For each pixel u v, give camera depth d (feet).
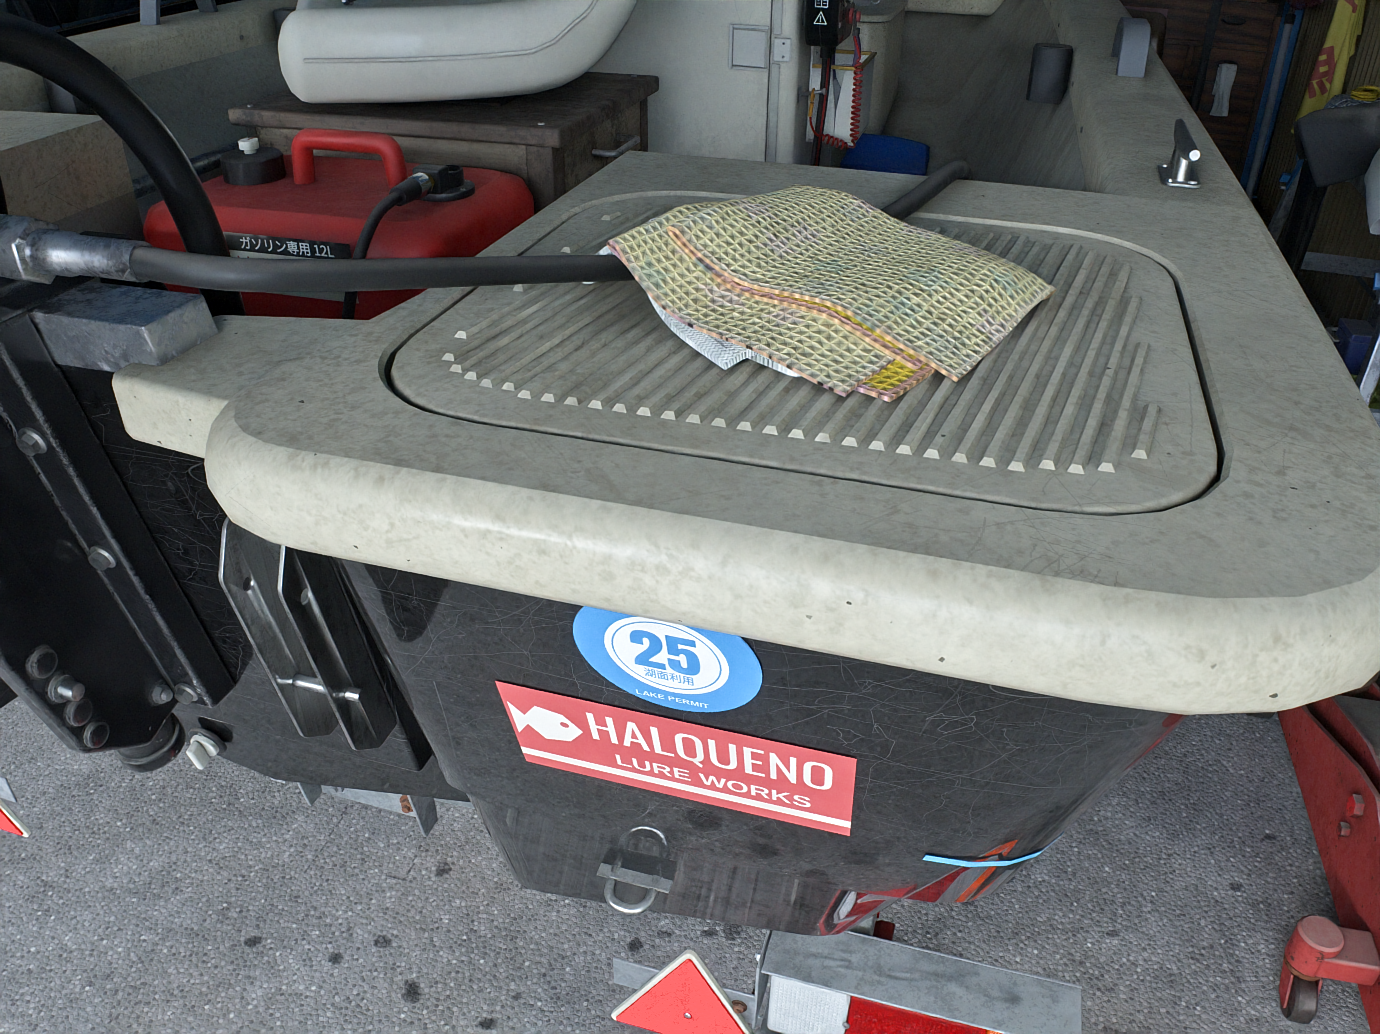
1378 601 1.301
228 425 1.649
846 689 1.702
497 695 2.065
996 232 2.513
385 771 3.283
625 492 1.481
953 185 2.848
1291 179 8.430
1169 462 1.576
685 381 1.784
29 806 5.610
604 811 2.339
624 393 1.753
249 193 3.684
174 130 5.456
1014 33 8.361
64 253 1.555
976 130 8.342
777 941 3.201
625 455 1.570
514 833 2.628
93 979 4.744
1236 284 2.232
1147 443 1.611
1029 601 1.308
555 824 2.500
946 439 1.617
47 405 1.942
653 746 2.033
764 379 1.783
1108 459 1.563
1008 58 8.283
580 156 4.291
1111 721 1.595
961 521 1.426
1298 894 5.215
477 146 4.108
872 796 1.944
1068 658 1.304
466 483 1.504
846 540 1.385
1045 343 1.927
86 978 4.747
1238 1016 4.653
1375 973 4.407
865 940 3.205
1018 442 1.623
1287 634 1.265
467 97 4.006
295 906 5.122
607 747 2.092
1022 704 1.598
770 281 1.950
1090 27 5.521
